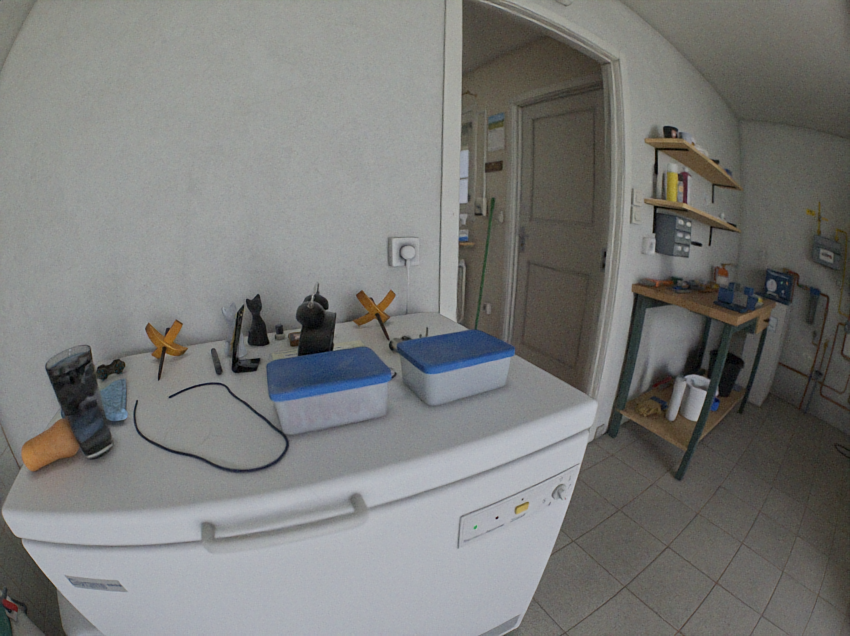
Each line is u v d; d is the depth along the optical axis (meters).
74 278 0.567
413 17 0.755
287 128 0.750
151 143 0.580
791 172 1.616
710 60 1.232
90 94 0.394
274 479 0.356
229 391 0.533
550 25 0.960
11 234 0.369
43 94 0.255
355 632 0.482
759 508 1.107
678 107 1.431
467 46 1.960
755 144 1.866
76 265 0.561
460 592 0.571
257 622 0.376
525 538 0.597
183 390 0.522
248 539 0.288
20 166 0.311
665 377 2.133
